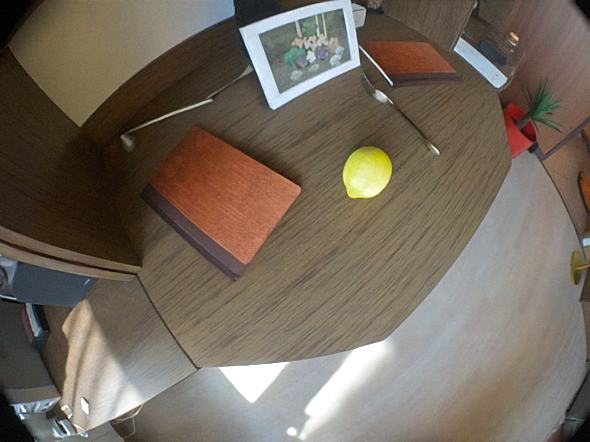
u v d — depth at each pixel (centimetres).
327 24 30.0
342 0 26.8
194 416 62.8
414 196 32.5
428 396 63.7
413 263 29.9
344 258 30.4
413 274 29.5
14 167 8.6
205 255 29.4
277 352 27.2
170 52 33.7
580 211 81.5
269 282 29.8
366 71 39.9
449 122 36.5
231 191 31.6
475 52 44.8
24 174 10.6
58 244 14.1
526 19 36.8
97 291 29.0
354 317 28.3
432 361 68.3
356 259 30.3
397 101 37.6
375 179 27.7
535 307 69.0
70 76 19.5
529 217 82.3
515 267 76.0
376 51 40.2
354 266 30.1
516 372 60.0
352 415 63.7
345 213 32.0
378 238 31.0
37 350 21.4
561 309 65.2
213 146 33.8
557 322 63.3
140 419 58.8
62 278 20.3
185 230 30.3
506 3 38.7
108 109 32.4
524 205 84.2
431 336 71.3
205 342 27.5
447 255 30.0
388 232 31.2
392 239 30.9
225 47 42.3
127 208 33.1
